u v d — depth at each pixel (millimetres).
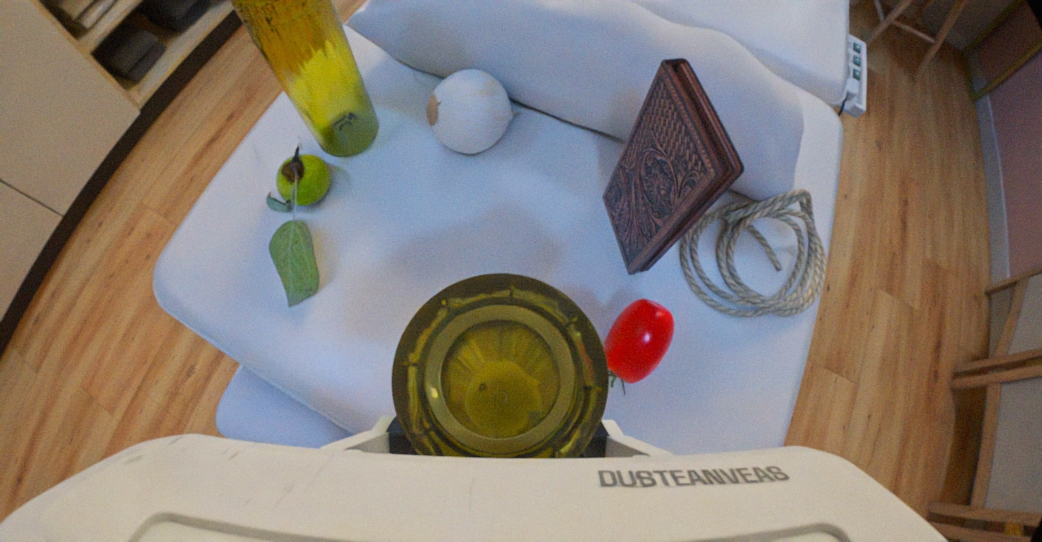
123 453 85
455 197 435
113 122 1026
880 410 963
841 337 1028
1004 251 1067
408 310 397
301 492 86
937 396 973
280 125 464
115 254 1055
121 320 994
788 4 566
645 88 361
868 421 954
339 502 84
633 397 375
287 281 395
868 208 1163
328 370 379
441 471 101
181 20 1169
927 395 975
